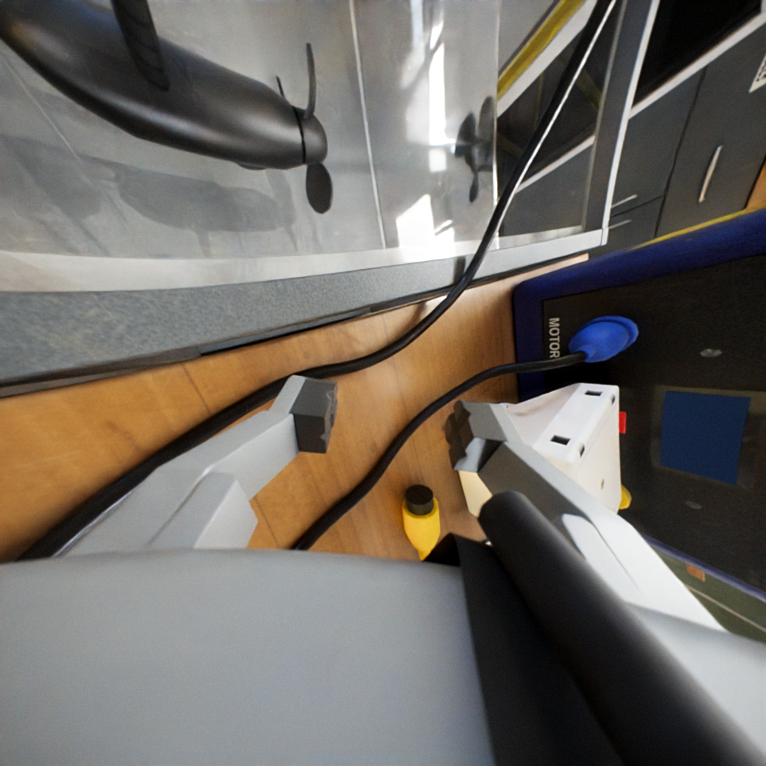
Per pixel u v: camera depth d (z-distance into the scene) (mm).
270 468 59
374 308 941
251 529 52
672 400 217
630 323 212
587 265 235
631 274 209
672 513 252
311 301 124
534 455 59
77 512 95
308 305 123
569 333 251
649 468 248
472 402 72
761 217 177
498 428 65
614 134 358
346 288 135
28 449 93
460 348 237
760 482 209
